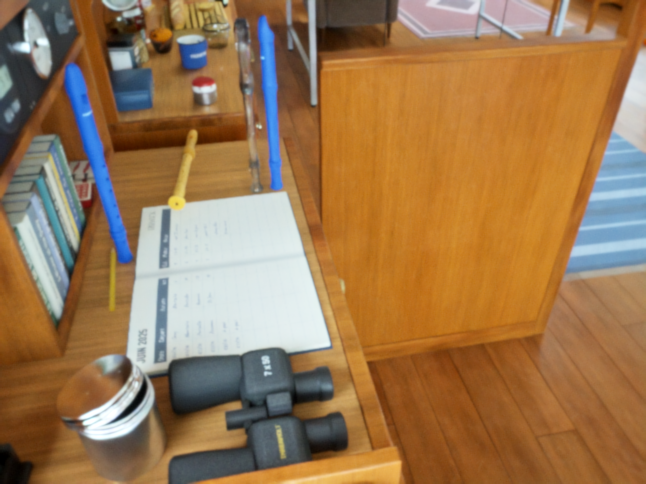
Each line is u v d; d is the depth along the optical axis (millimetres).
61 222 847
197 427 650
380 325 1800
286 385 634
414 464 1575
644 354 1897
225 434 642
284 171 1139
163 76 1649
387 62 1257
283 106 3645
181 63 1741
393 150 1413
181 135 1434
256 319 778
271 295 817
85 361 733
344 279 1649
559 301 2114
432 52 1268
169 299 812
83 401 547
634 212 2591
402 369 1854
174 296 817
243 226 962
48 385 702
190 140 1209
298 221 992
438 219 1578
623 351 1908
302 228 975
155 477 600
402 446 1622
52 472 606
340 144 1374
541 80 1373
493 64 1323
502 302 1846
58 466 611
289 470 498
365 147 1393
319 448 593
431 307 1794
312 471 497
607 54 1364
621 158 3017
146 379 583
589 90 1416
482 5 4619
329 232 1532
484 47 1293
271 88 954
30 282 657
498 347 1928
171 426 651
